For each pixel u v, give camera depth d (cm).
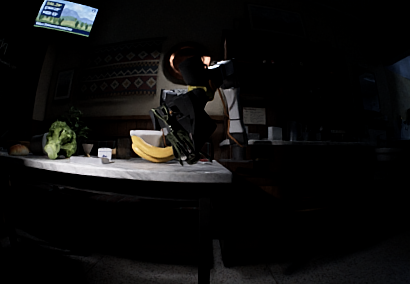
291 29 162.6
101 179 44.4
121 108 163.1
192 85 45.7
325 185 126.0
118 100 163.7
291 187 109.1
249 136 133.9
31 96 144.5
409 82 158.5
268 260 110.4
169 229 108.3
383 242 87.1
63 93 163.4
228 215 109.0
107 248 112.7
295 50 153.1
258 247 106.6
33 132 147.9
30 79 140.5
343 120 150.3
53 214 110.9
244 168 110.6
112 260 102.7
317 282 73.7
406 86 158.2
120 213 110.3
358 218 105.2
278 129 125.8
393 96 157.9
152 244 107.8
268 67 142.7
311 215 141.3
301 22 163.2
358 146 114.8
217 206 155.9
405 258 53.9
